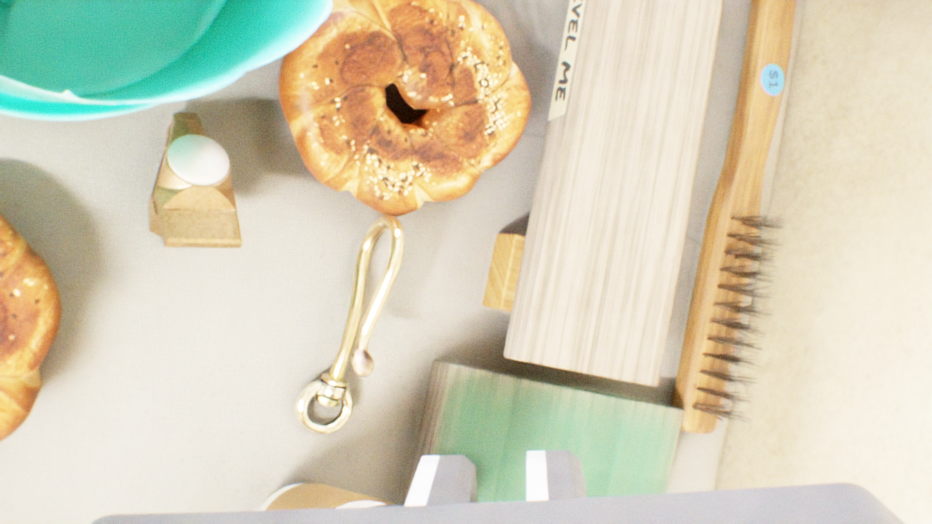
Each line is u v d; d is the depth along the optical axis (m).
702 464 0.626
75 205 0.465
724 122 0.622
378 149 0.494
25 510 0.460
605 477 0.572
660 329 0.561
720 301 0.606
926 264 0.605
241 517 0.133
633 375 0.553
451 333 0.550
